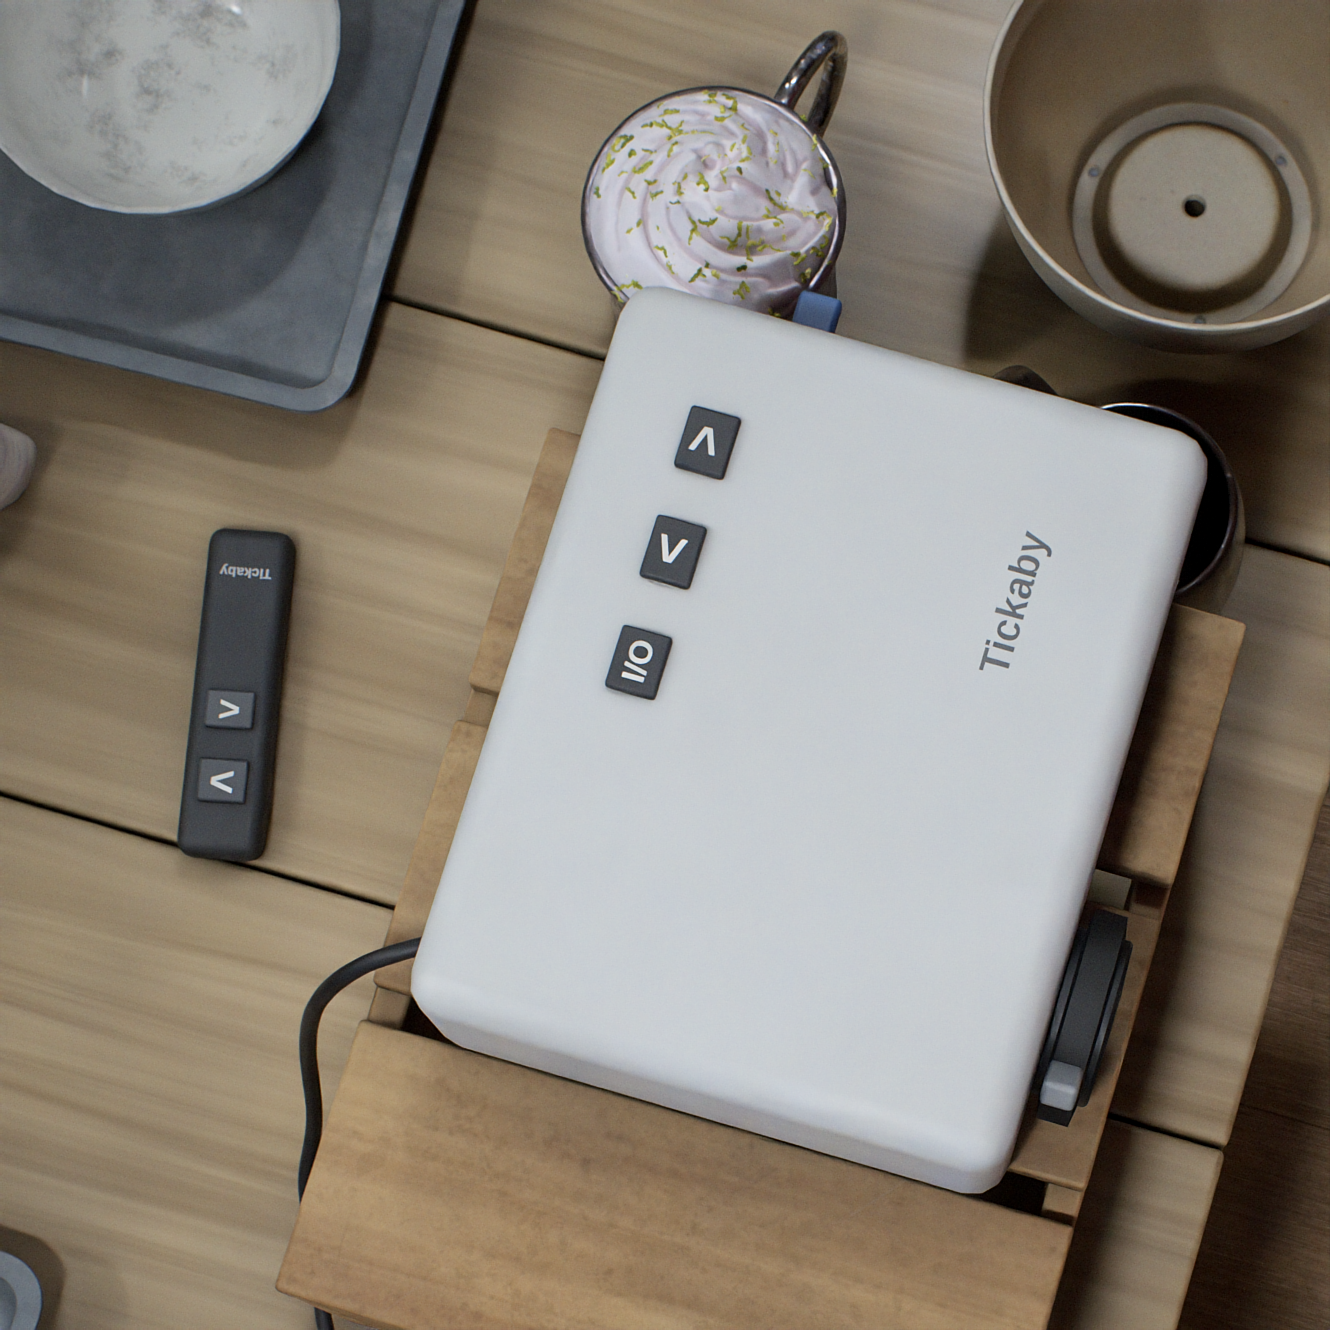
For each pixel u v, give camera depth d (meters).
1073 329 1.378
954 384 1.113
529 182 1.387
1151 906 1.192
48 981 1.338
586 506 1.106
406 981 1.176
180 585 1.362
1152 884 1.189
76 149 1.372
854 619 1.100
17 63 1.364
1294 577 1.363
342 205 1.383
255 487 1.368
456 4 1.367
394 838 1.347
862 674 1.097
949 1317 1.159
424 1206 1.165
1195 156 1.372
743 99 1.281
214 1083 1.332
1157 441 1.110
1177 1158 1.328
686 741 1.094
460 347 1.377
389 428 1.372
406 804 1.349
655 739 1.094
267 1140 1.329
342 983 1.159
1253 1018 1.336
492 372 1.375
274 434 1.372
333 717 1.354
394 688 1.356
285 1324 1.318
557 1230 1.163
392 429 1.372
